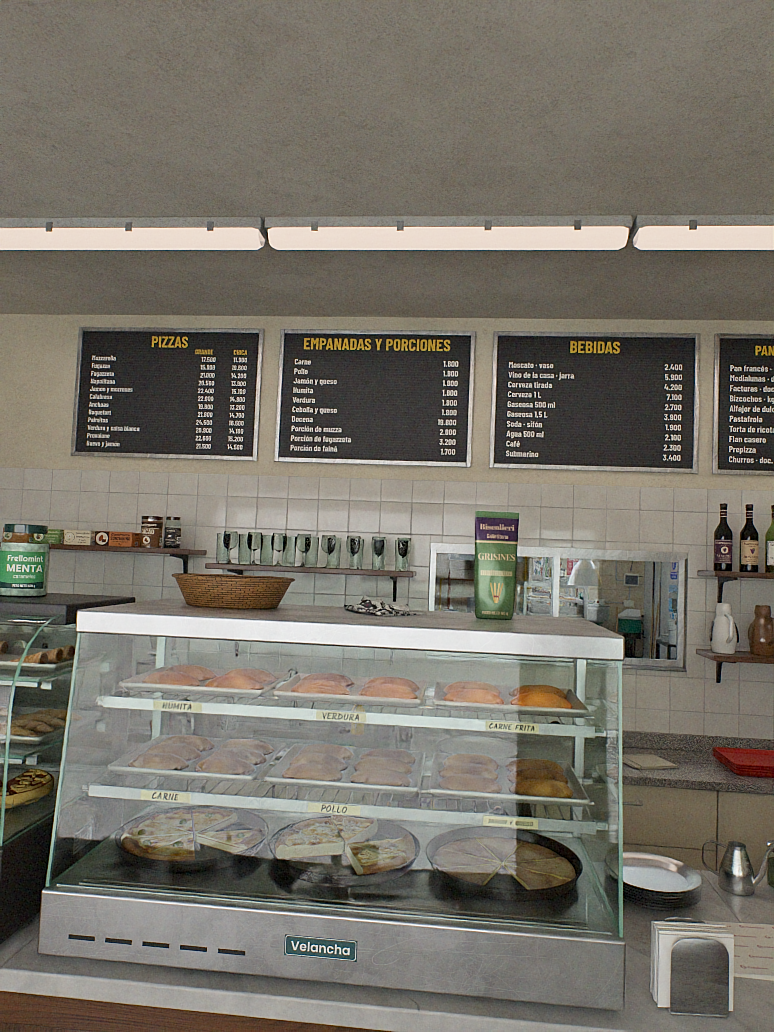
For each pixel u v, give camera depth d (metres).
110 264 3.036
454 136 2.021
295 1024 1.268
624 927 1.541
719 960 1.248
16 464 3.697
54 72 1.817
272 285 3.198
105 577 3.612
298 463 3.559
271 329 3.613
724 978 1.246
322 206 2.457
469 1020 1.218
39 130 2.074
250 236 2.552
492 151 2.087
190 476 3.602
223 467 3.594
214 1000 1.260
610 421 3.417
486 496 3.459
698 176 2.174
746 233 2.388
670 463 3.380
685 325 3.424
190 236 2.573
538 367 3.464
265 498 3.560
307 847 1.505
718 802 2.822
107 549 3.370
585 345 3.450
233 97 1.888
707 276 2.908
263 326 3.618
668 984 1.261
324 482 3.537
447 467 3.489
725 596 3.329
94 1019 1.302
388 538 3.491
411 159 2.146
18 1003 1.316
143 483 3.623
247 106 1.923
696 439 3.366
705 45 1.632
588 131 1.972
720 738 3.273
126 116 1.990
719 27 1.576
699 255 2.717
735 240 2.404
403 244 2.522
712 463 3.360
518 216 2.455
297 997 1.251
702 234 2.403
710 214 2.402
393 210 2.464
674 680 3.328
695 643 3.329
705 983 1.246
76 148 2.160
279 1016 1.248
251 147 2.117
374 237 2.512
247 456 3.563
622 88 1.789
